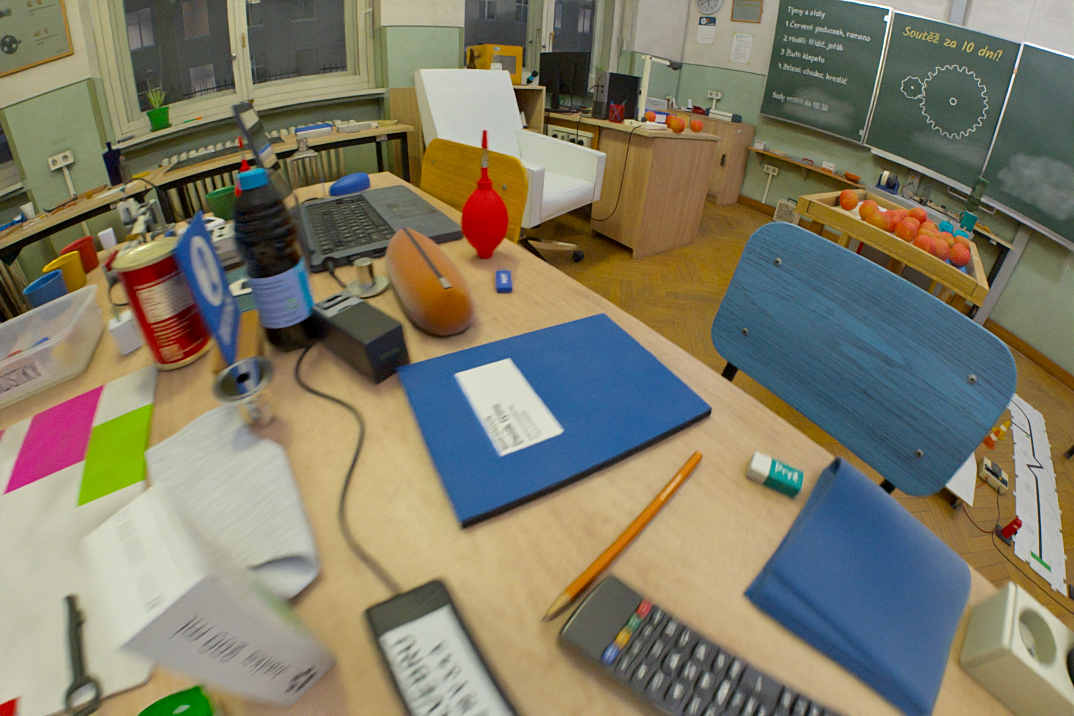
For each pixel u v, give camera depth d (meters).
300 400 0.293
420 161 2.001
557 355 0.344
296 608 0.169
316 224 0.579
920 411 0.310
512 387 0.309
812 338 0.407
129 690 0.103
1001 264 1.746
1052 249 1.455
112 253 0.456
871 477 1.064
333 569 0.191
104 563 0.071
